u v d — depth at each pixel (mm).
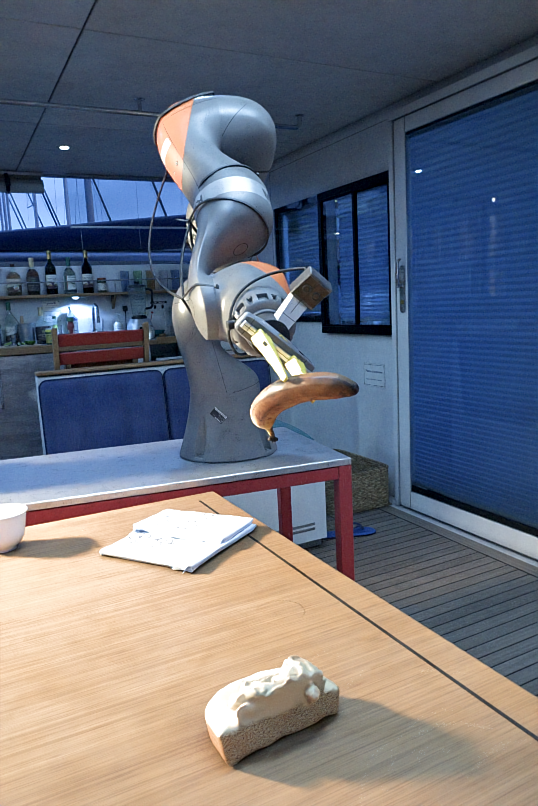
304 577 876
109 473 1406
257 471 1365
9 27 2125
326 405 4120
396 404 3323
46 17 2069
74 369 2767
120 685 643
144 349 2951
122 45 2324
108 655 700
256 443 1475
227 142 1138
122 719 588
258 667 663
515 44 2491
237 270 967
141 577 902
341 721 571
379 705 591
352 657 673
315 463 1410
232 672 656
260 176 1218
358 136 3484
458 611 2241
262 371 3154
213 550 959
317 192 3919
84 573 925
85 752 546
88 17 2101
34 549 1030
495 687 608
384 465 3457
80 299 4543
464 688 608
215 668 665
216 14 2114
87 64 2485
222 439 1452
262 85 2832
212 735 533
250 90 2891
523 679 1825
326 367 4066
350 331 3717
